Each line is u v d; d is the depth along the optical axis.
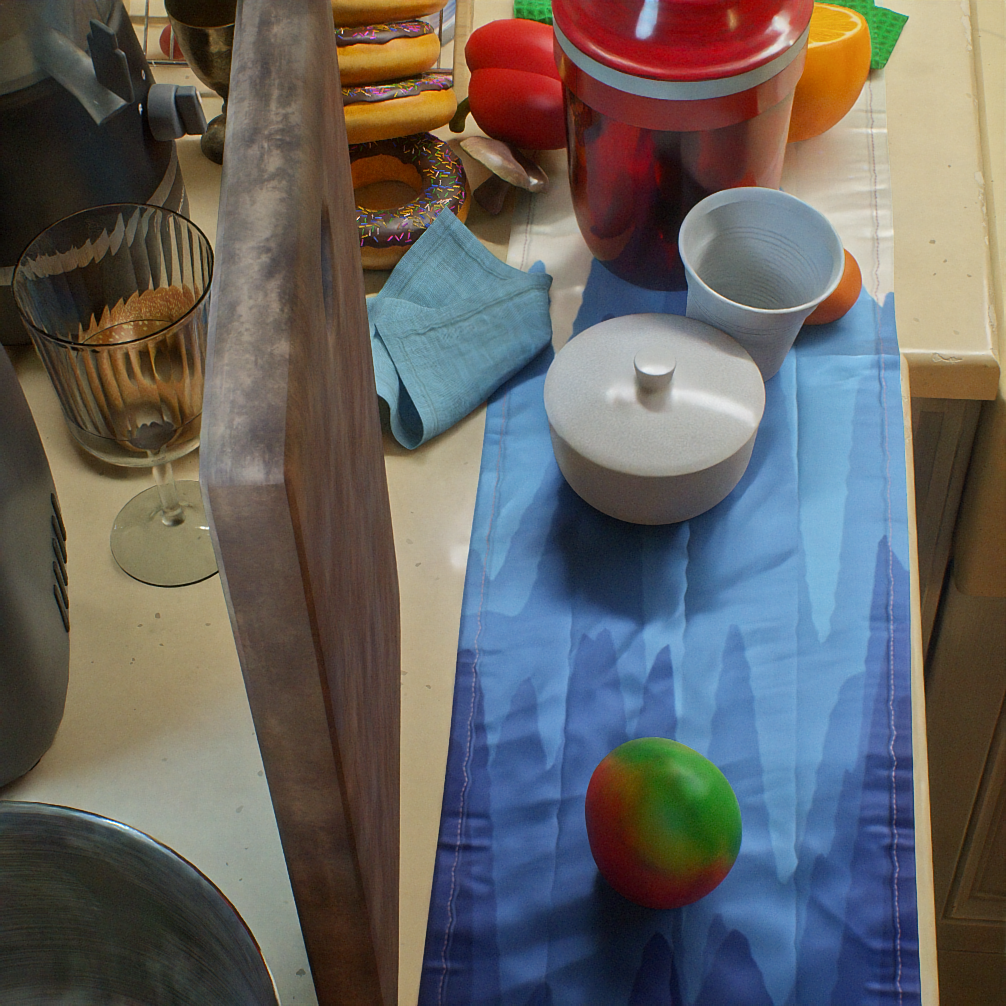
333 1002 0.818
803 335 1.141
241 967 0.729
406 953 0.916
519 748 0.980
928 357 1.132
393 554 0.970
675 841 0.861
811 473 1.079
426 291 1.160
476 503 1.074
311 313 0.617
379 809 0.813
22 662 0.919
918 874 0.933
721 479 1.027
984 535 1.229
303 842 0.719
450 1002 0.900
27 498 0.941
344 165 0.763
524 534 1.060
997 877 1.622
